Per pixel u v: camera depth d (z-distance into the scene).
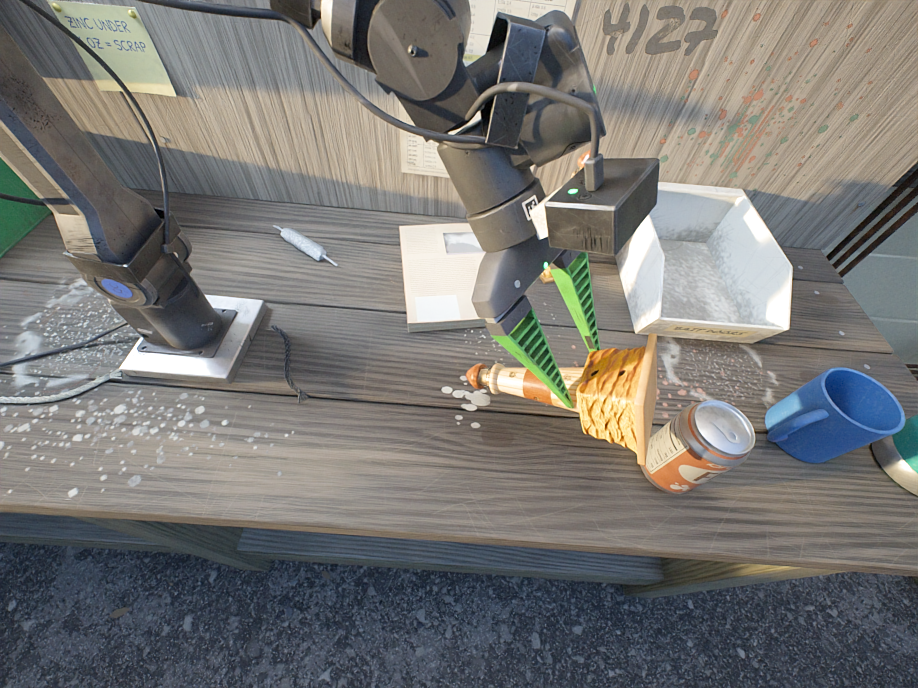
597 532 0.421
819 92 0.533
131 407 0.470
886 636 1.151
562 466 0.462
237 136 0.624
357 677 1.019
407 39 0.214
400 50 0.218
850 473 0.481
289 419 0.474
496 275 0.289
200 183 0.695
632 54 0.509
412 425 0.480
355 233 0.682
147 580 1.112
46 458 0.429
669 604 1.160
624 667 1.067
